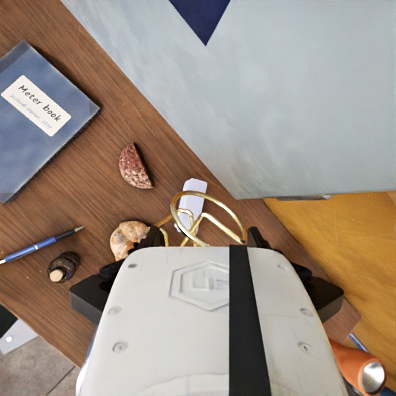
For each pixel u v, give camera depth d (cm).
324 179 13.6
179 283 12.9
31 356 114.6
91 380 8.6
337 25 7.9
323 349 9.7
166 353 9.2
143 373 8.6
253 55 11.1
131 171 49.2
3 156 43.3
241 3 9.7
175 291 12.3
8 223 44.7
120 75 50.6
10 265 44.6
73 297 15.7
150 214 51.4
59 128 45.7
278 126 13.2
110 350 9.5
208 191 54.9
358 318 64.7
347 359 45.9
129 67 21.4
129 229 47.5
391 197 28.8
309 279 17.5
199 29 12.3
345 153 11.3
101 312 14.2
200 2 11.0
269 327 10.4
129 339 9.9
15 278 44.8
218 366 8.7
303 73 10.0
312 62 9.4
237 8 10.0
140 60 19.0
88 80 48.9
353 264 49.3
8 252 44.6
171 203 22.7
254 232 21.9
